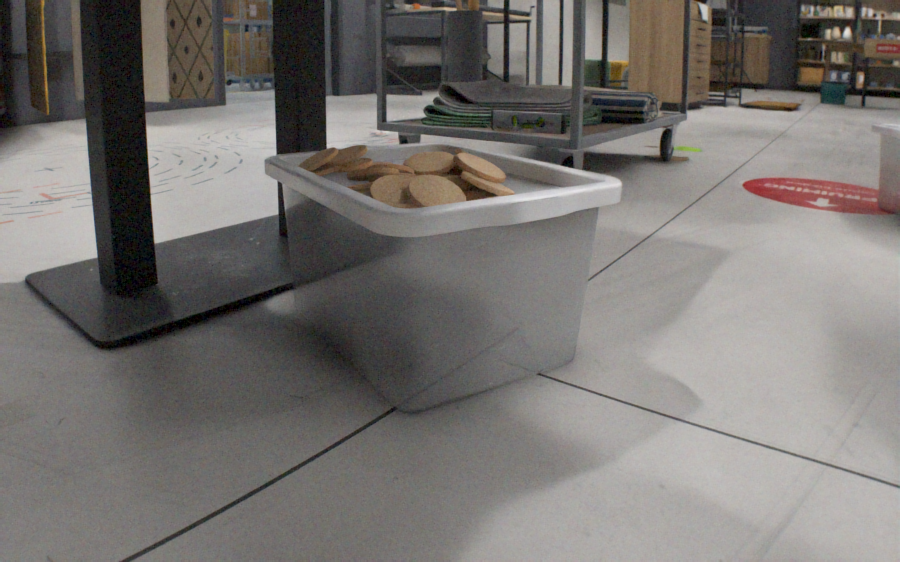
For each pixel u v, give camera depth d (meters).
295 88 1.238
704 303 0.939
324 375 0.768
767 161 2.305
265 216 1.577
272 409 0.690
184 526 0.496
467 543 0.475
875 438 0.539
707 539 0.446
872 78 8.673
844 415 0.587
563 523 0.489
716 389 0.679
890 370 0.666
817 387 0.652
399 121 2.041
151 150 2.829
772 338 0.794
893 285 0.941
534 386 0.724
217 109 5.271
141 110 0.991
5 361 0.781
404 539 0.483
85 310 0.934
